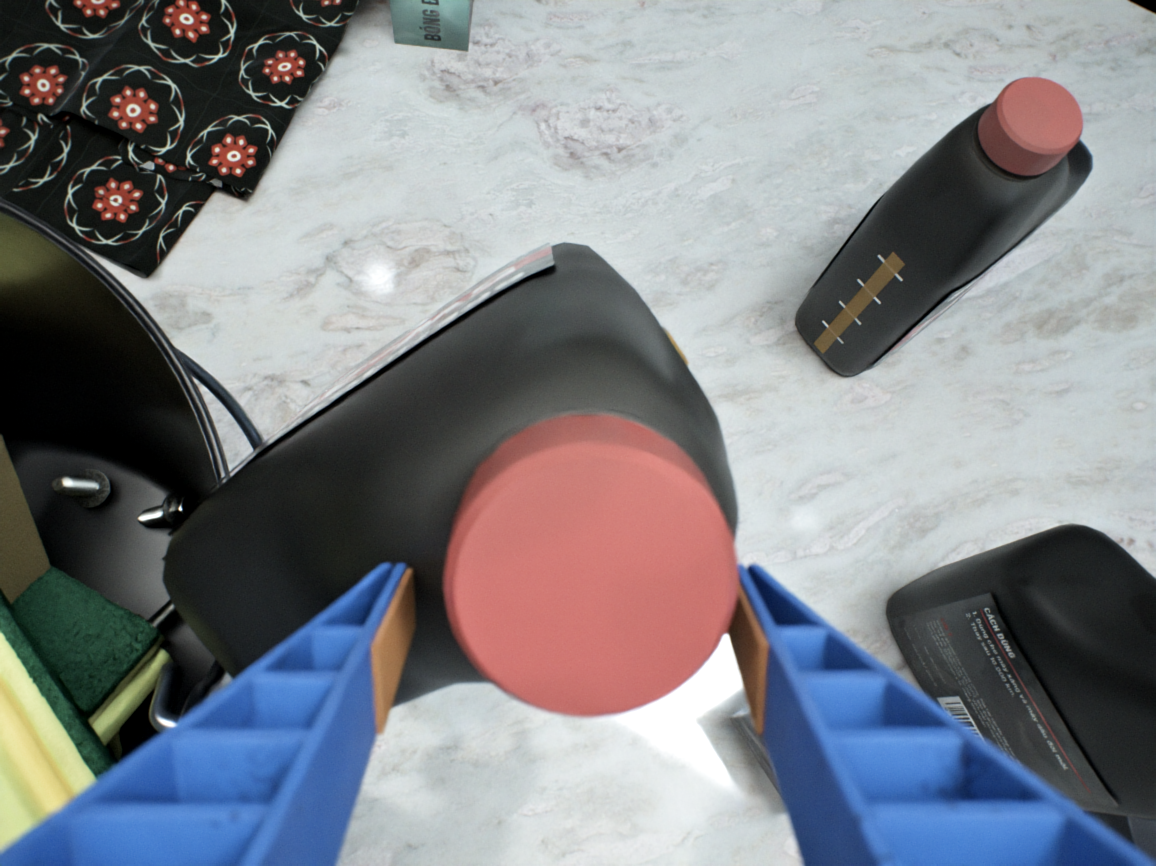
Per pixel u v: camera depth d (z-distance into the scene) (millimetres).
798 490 585
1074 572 427
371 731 125
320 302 590
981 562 469
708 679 546
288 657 122
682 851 518
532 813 516
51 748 333
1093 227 662
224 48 622
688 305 614
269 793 102
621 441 121
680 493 119
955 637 489
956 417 610
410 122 634
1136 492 607
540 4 672
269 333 581
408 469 150
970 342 627
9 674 345
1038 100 403
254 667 116
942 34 699
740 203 640
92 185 593
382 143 627
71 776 329
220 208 602
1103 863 84
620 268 617
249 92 610
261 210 604
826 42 686
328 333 585
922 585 525
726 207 638
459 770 519
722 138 654
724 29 681
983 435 608
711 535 120
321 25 631
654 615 123
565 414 138
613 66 662
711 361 604
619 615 122
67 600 426
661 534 120
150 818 87
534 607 122
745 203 641
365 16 654
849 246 523
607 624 123
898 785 103
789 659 119
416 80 644
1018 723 467
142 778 96
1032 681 440
